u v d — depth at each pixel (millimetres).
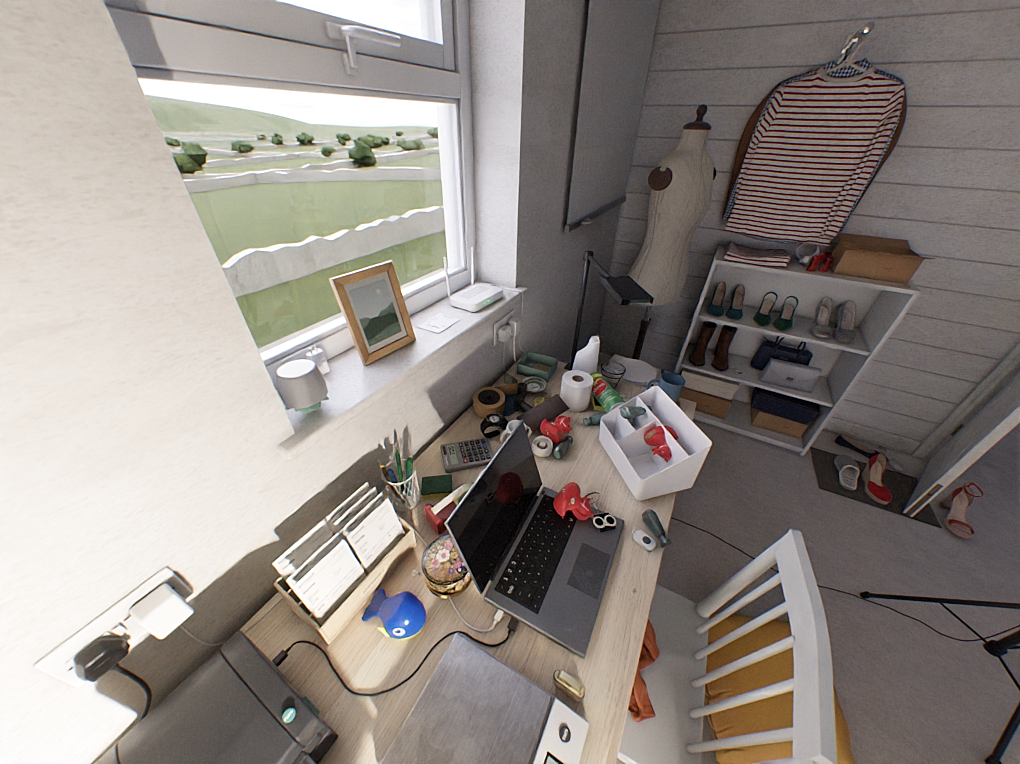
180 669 634
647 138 2009
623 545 849
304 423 714
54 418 409
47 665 466
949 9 1360
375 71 783
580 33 1171
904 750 1109
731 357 2274
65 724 508
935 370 1897
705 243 2122
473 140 1123
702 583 1504
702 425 2302
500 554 791
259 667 520
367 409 842
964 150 1503
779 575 749
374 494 789
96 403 436
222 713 480
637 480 918
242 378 576
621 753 770
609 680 642
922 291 1774
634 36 1534
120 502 486
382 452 938
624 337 2668
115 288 420
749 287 2082
